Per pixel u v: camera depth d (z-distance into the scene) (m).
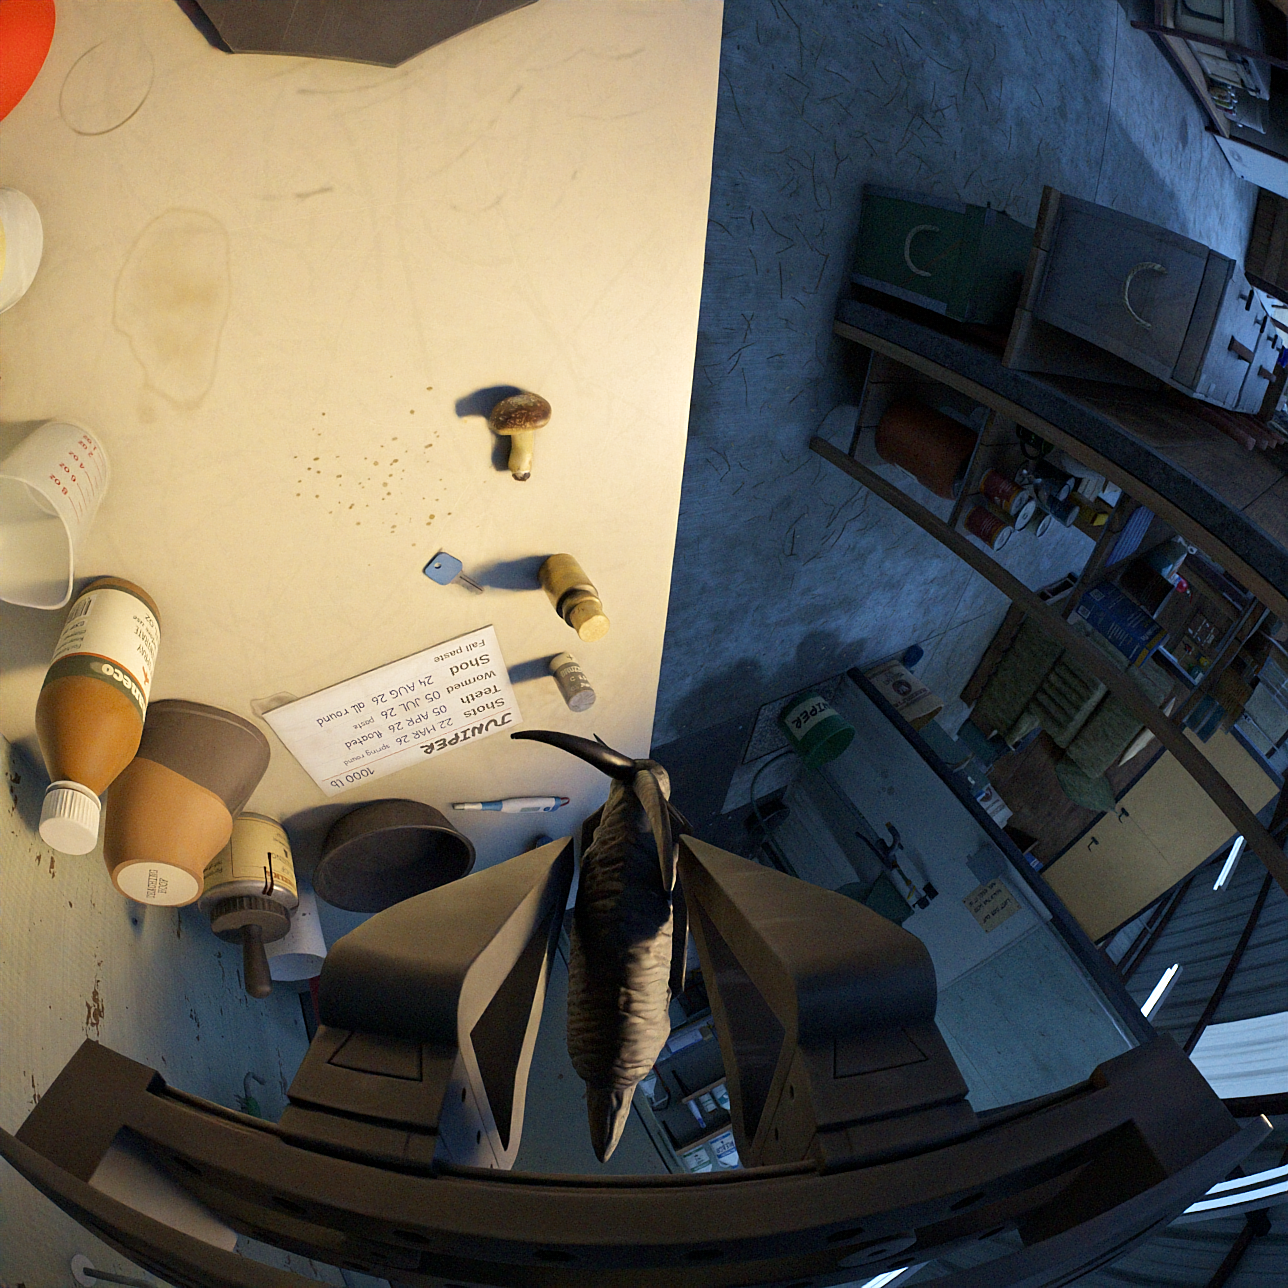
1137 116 1.161
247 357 0.257
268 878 0.430
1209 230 1.826
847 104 0.991
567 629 0.501
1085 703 2.972
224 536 0.314
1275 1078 1.173
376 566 0.382
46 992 0.236
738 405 1.507
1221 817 2.614
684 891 0.130
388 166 0.224
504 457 0.373
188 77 0.140
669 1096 3.165
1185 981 2.758
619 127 0.254
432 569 0.401
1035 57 0.941
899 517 2.166
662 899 0.121
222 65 0.145
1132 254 0.668
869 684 2.709
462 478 0.370
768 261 1.244
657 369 0.377
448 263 0.275
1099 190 1.401
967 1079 2.338
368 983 0.061
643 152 0.270
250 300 0.238
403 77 0.193
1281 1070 1.187
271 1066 0.538
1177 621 4.121
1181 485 0.732
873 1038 0.058
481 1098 0.065
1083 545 3.468
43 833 0.179
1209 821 2.713
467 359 0.319
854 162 1.114
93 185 0.150
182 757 0.337
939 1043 0.055
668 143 0.270
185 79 0.140
